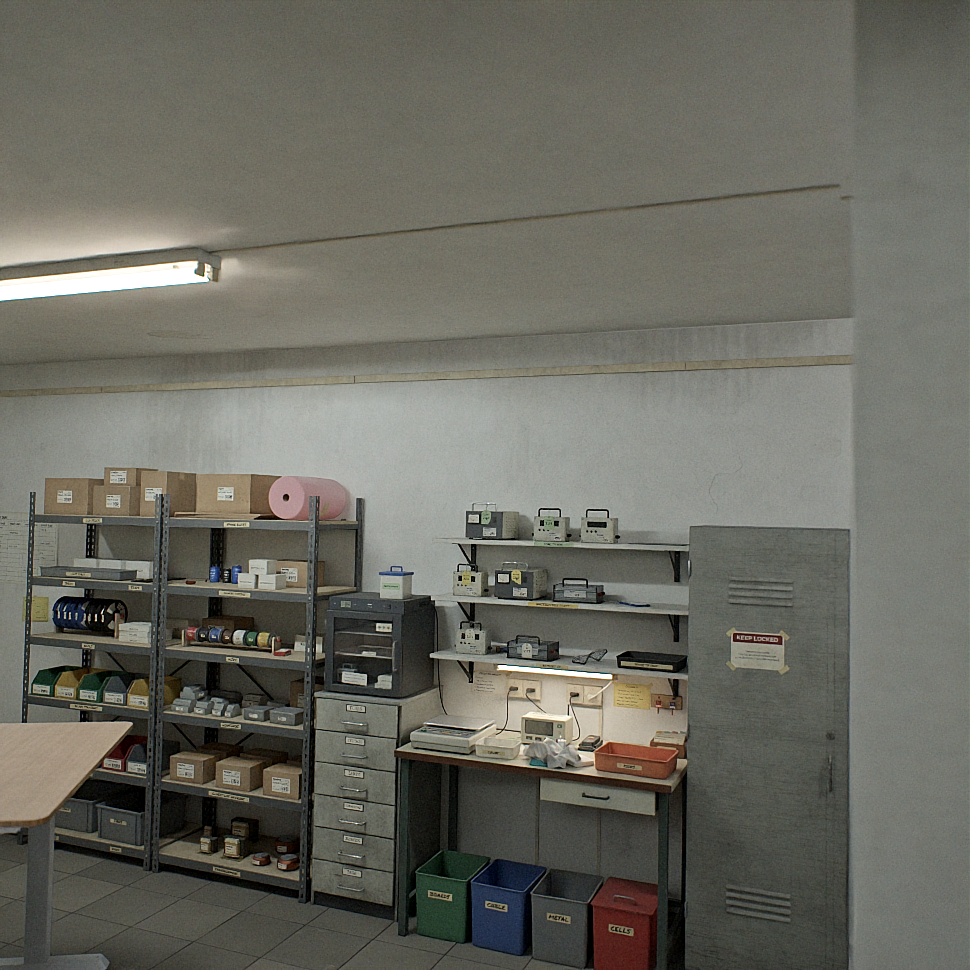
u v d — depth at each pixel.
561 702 4.467
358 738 4.319
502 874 4.276
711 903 3.723
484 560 4.647
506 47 1.745
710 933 3.720
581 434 4.486
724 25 1.652
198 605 5.292
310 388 5.073
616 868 4.334
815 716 3.607
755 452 4.178
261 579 4.647
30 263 3.394
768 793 3.660
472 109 2.018
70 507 5.132
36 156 2.342
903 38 1.248
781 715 3.654
